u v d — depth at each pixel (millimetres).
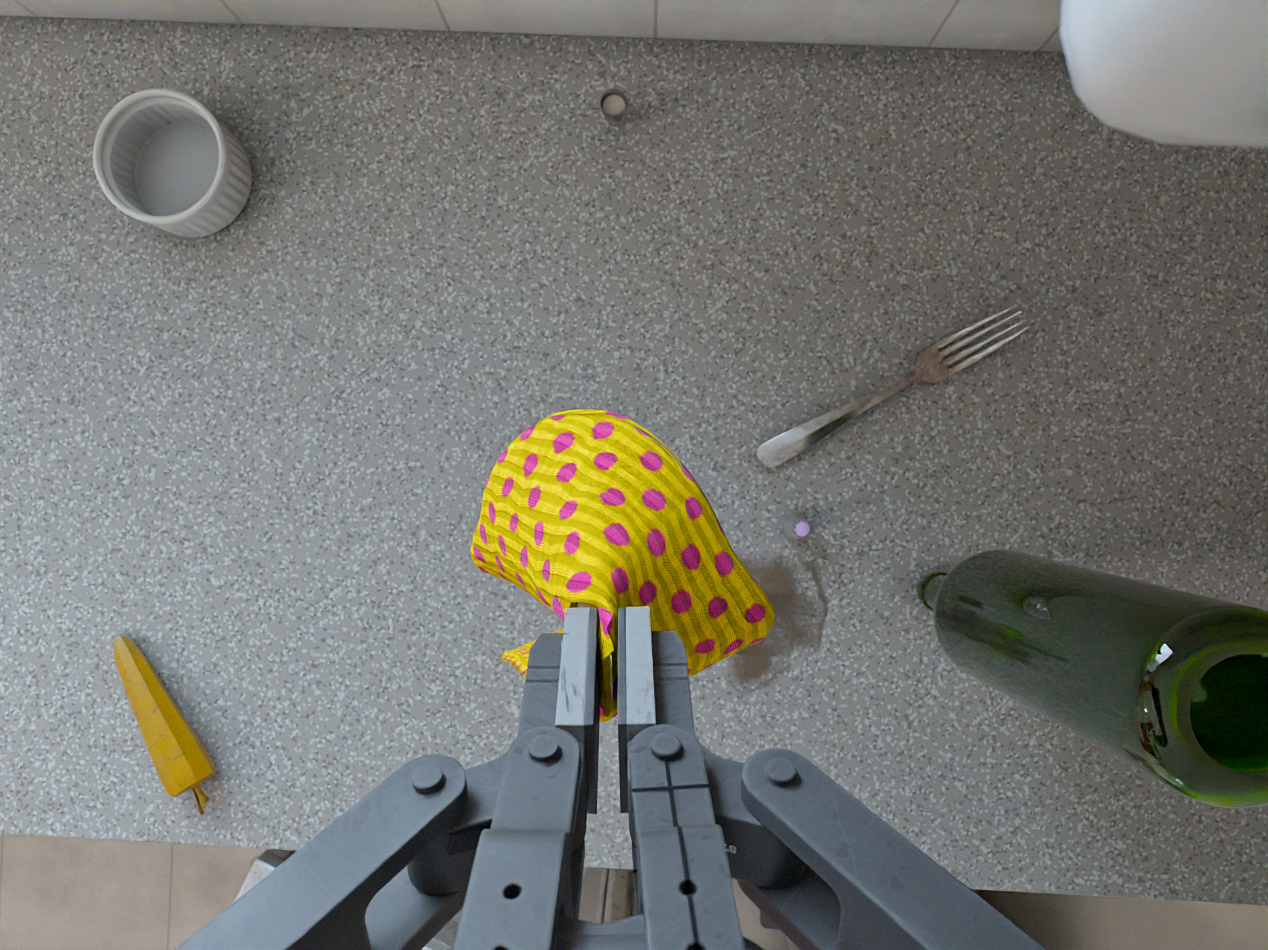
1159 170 622
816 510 628
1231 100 71
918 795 626
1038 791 624
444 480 634
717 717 630
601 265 631
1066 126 624
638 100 631
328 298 636
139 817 639
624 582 190
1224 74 69
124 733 640
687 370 630
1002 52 625
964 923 119
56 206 641
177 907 1560
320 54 636
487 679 633
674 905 116
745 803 142
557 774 143
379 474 635
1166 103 75
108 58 640
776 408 629
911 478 626
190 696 639
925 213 626
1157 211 622
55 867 1566
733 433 629
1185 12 66
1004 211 625
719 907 116
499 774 149
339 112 636
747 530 629
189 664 639
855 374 627
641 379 631
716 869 121
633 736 155
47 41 641
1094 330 623
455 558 634
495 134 633
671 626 202
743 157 629
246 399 638
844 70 627
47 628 641
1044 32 598
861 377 627
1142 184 622
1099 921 1063
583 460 212
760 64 629
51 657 641
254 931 119
